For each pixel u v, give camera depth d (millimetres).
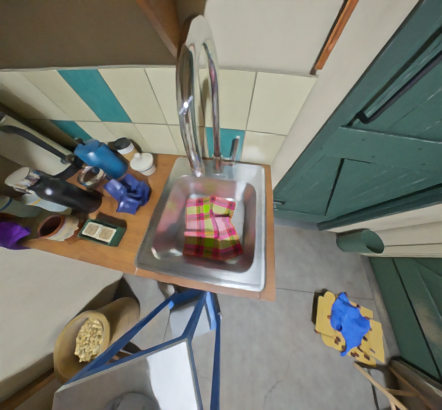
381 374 741
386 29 162
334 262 1096
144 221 374
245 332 872
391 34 165
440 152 356
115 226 330
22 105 367
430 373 646
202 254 453
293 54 207
